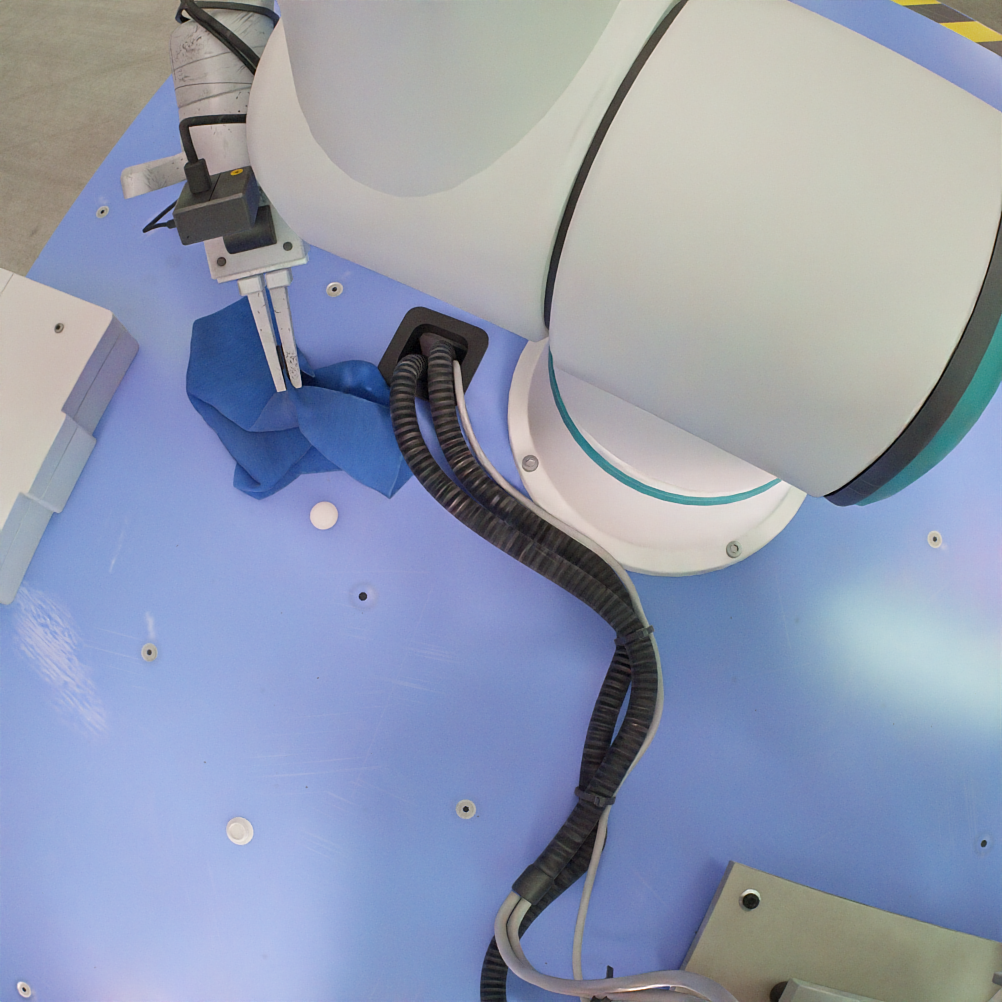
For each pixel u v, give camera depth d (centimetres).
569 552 61.2
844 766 59.0
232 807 58.0
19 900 55.2
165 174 47.3
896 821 57.9
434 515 63.6
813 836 57.7
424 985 54.9
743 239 29.3
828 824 57.9
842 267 28.7
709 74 29.2
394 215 34.9
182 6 42.3
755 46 29.7
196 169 41.1
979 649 61.2
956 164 28.5
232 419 64.3
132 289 68.6
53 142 171.0
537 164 31.0
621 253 31.3
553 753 59.4
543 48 27.1
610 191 30.1
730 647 61.3
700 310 31.6
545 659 61.1
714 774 59.0
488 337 66.9
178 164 48.0
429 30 23.9
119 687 60.0
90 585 62.0
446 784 58.7
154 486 64.0
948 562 63.0
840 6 79.0
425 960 55.4
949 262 27.8
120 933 55.0
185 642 61.0
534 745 59.5
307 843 57.5
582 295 33.9
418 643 61.3
